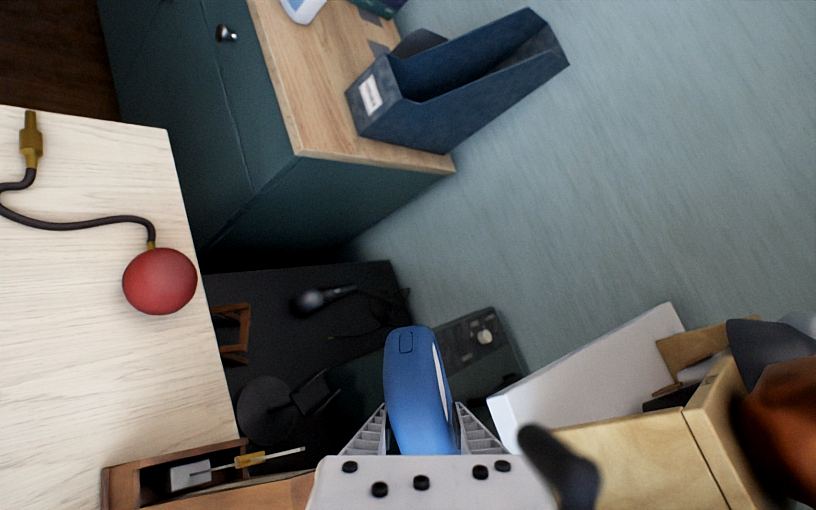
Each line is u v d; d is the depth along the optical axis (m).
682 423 0.271
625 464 0.293
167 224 0.517
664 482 0.278
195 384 0.466
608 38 0.801
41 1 1.340
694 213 0.725
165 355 0.458
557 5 0.860
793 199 0.647
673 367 0.594
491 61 0.868
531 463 0.070
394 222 1.159
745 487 0.254
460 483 0.163
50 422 0.377
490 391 0.714
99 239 0.461
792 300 0.651
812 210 0.634
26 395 0.374
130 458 0.403
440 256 1.067
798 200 0.643
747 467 0.272
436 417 0.239
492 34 0.795
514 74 0.764
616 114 0.798
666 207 0.751
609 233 0.813
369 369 0.760
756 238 0.675
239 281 0.822
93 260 0.450
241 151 0.825
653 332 0.621
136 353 0.441
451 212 1.041
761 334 0.372
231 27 0.833
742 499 0.253
